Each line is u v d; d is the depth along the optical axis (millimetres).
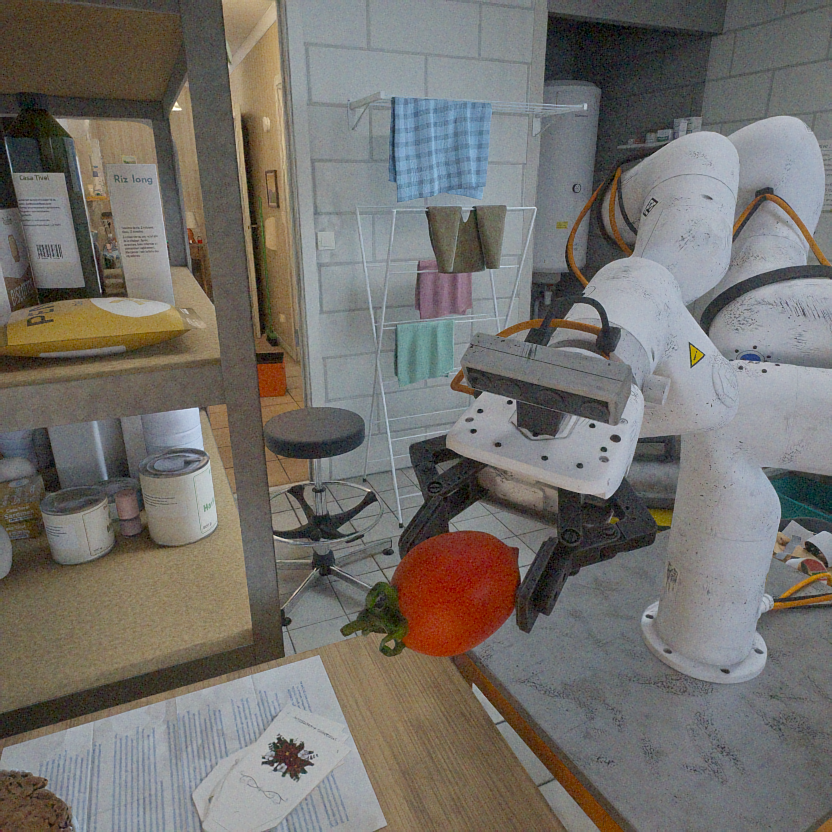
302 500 2336
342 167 2589
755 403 535
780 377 539
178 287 1079
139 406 588
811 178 639
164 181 1318
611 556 326
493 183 2887
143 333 622
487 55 2686
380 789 525
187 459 934
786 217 638
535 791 523
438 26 2566
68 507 866
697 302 3512
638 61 3661
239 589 820
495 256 2376
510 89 2776
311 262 2649
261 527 676
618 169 655
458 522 2666
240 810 502
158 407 596
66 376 568
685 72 3370
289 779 529
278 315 5628
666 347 451
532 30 2732
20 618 766
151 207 728
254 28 4621
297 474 3117
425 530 330
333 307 2764
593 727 565
